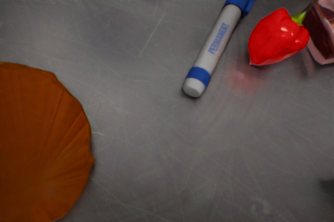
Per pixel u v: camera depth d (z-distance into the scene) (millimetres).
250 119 249
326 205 234
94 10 263
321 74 275
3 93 188
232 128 244
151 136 232
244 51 272
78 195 195
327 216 231
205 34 272
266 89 262
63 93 201
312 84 270
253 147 241
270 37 236
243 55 270
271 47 239
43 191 188
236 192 227
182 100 246
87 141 203
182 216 215
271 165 238
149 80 248
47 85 198
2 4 251
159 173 223
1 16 247
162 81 250
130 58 252
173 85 250
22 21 249
